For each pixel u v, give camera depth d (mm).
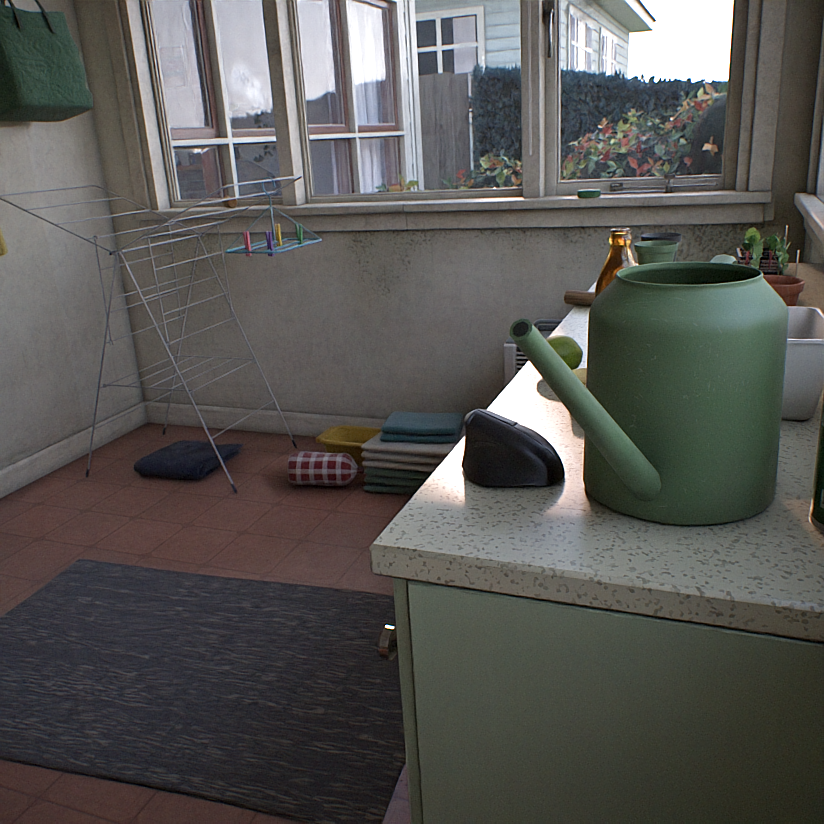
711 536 652
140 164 3009
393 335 2877
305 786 1416
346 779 1426
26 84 2457
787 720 586
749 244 1522
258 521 2447
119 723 1602
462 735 703
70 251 2973
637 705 628
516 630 646
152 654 1817
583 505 720
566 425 917
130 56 2895
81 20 2920
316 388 3070
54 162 2875
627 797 660
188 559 2244
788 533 649
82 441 3073
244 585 2081
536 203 2498
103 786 1452
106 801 1418
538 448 766
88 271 3064
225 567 2189
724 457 646
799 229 2297
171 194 3113
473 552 651
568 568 618
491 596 645
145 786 1446
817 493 650
